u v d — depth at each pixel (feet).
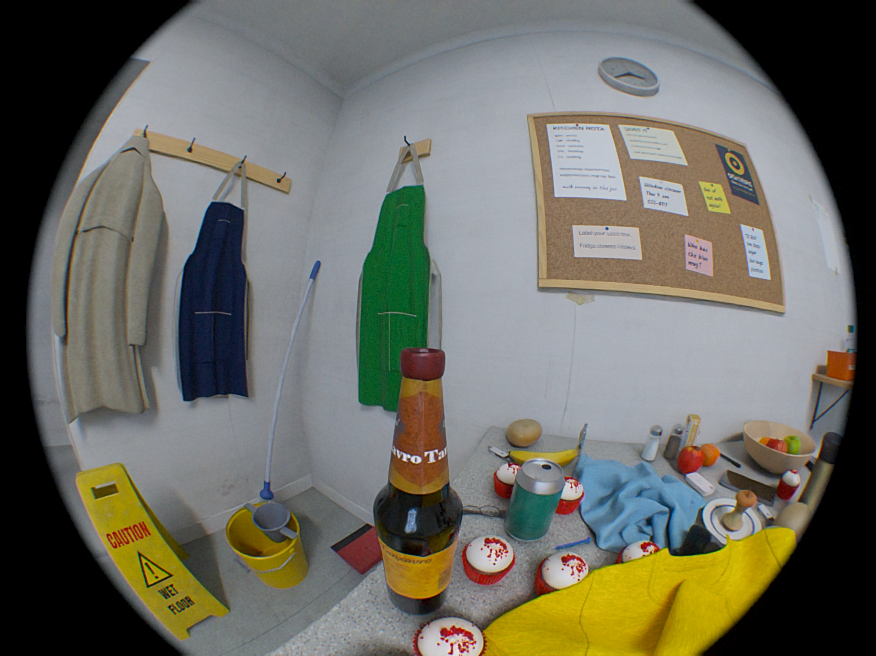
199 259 1.878
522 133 1.920
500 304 2.122
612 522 0.672
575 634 0.208
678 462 0.972
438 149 2.365
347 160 3.091
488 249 2.157
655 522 0.582
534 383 1.994
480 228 2.184
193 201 1.667
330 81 2.778
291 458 3.345
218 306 2.223
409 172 2.547
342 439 3.146
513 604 0.442
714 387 1.187
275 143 2.480
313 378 3.398
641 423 1.539
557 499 0.738
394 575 0.403
